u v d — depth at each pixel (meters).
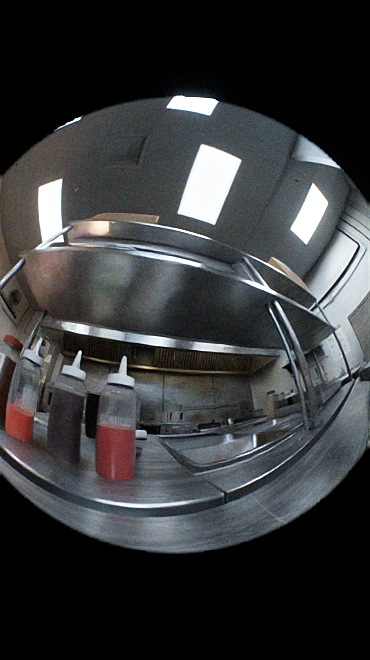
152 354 3.236
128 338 1.973
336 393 0.362
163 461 0.213
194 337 0.607
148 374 2.937
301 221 1.231
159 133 0.482
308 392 0.224
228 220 1.559
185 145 0.669
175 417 2.336
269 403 0.707
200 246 0.600
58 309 0.446
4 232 0.826
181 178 1.105
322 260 1.572
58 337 2.276
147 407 2.497
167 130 0.439
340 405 0.175
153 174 1.044
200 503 0.061
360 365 0.685
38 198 0.780
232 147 0.592
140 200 1.345
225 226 1.642
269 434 0.297
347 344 1.059
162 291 0.405
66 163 0.517
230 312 0.477
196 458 0.282
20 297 1.999
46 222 1.219
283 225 1.413
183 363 3.063
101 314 0.480
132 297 0.420
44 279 0.324
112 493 0.063
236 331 0.574
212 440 0.461
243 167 0.836
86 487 0.057
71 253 0.277
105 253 0.296
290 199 1.006
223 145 0.595
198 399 2.846
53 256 0.270
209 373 3.148
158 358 2.987
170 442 0.430
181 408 2.569
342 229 0.776
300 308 0.444
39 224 1.184
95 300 0.423
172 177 1.093
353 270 0.831
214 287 0.391
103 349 2.707
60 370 2.343
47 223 1.242
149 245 0.558
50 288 0.359
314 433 0.131
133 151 0.693
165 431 1.675
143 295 0.415
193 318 0.504
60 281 0.344
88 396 0.389
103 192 1.150
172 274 0.358
